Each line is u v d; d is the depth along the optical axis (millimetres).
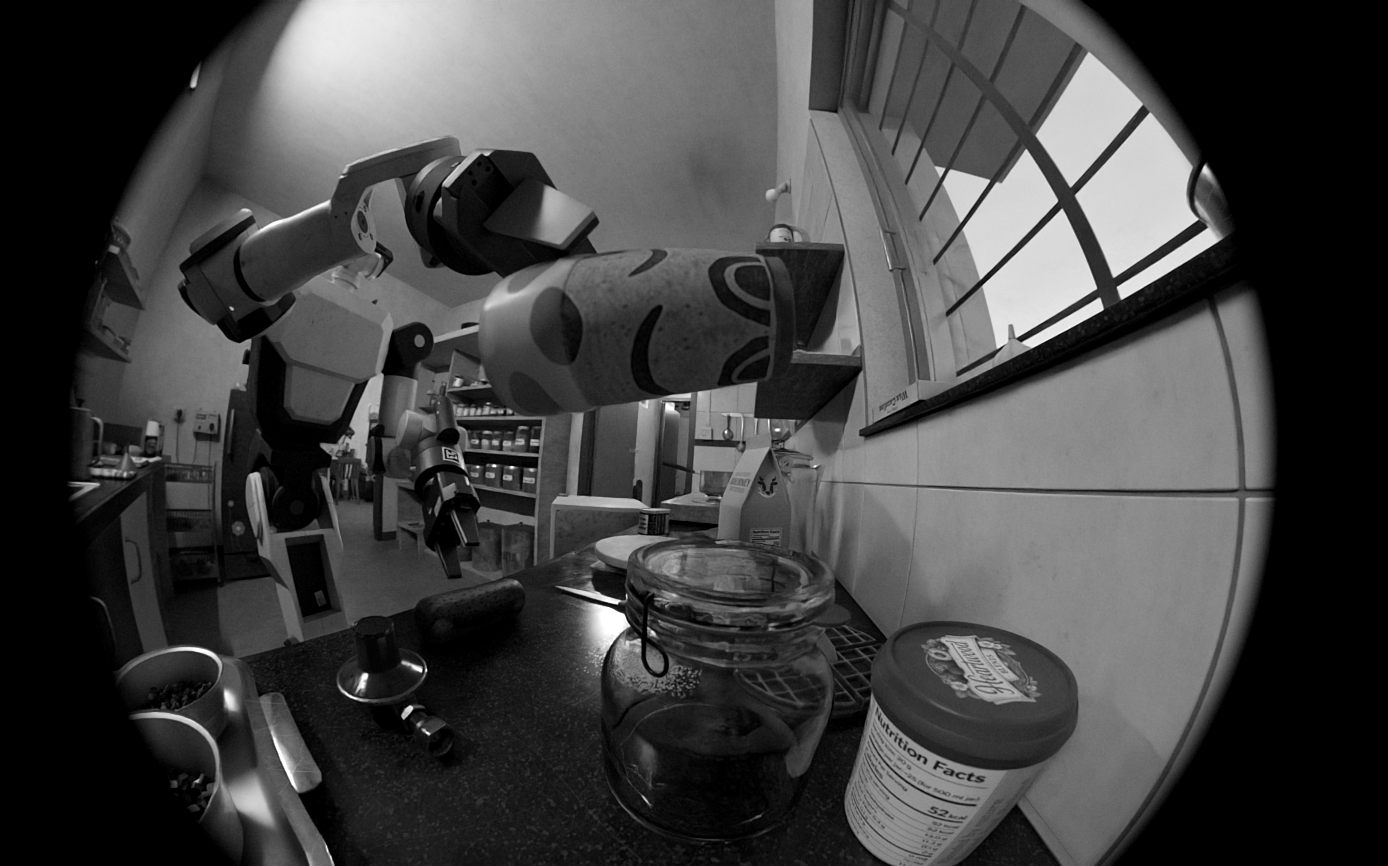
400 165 131
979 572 163
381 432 517
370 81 489
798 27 363
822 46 337
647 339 91
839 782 116
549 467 2190
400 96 654
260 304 126
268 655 99
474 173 89
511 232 103
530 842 74
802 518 546
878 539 373
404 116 779
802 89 525
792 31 415
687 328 90
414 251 1978
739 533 382
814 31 304
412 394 578
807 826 89
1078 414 85
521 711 175
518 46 619
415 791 77
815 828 86
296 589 287
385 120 748
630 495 3241
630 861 73
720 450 2128
